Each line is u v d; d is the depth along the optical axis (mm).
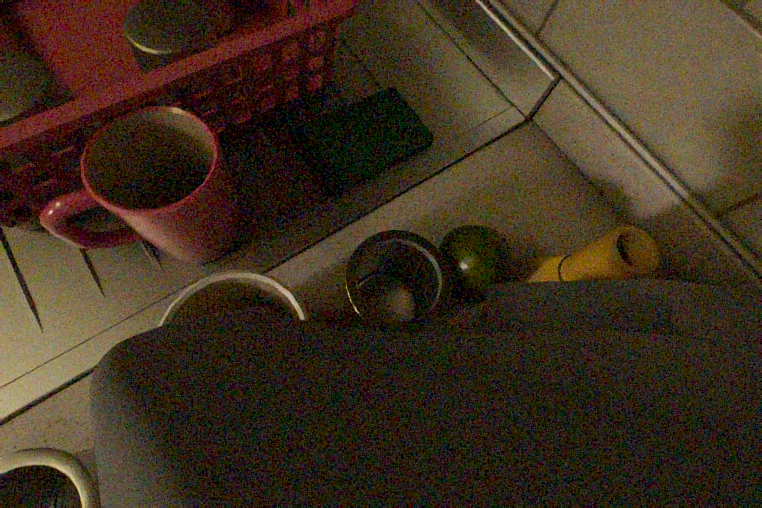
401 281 292
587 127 323
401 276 288
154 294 270
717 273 294
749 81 231
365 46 380
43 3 347
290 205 308
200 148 253
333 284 286
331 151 321
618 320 67
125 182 242
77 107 204
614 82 296
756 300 54
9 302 257
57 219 210
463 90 375
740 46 226
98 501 167
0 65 235
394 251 250
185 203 204
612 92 301
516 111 370
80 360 247
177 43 257
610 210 341
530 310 91
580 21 294
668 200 297
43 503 209
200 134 235
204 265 282
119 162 232
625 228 203
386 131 335
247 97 283
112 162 227
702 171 277
